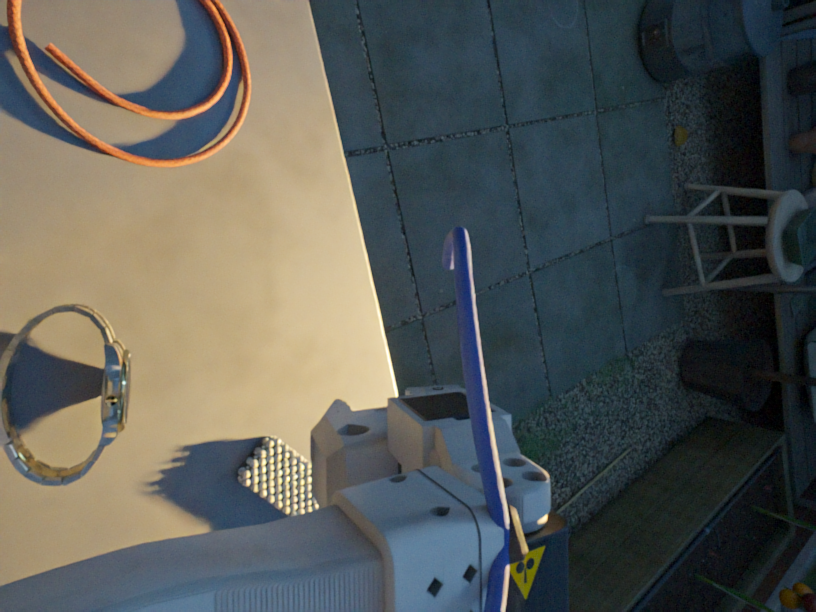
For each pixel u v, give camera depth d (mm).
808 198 2391
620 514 2016
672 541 1847
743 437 2338
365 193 1378
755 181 2749
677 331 2360
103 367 306
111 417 276
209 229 337
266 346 362
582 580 1757
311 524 130
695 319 2450
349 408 268
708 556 2033
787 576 2281
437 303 1537
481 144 1614
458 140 1558
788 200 1935
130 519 318
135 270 313
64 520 299
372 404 414
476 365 116
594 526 1981
